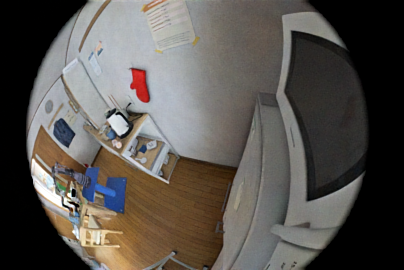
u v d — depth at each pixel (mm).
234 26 233
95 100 836
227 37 283
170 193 1225
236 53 327
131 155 1156
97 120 917
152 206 1131
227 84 463
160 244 759
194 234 841
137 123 807
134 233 847
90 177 904
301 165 96
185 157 1455
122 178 1459
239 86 448
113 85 698
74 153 1277
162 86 593
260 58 302
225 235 267
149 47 386
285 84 168
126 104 882
